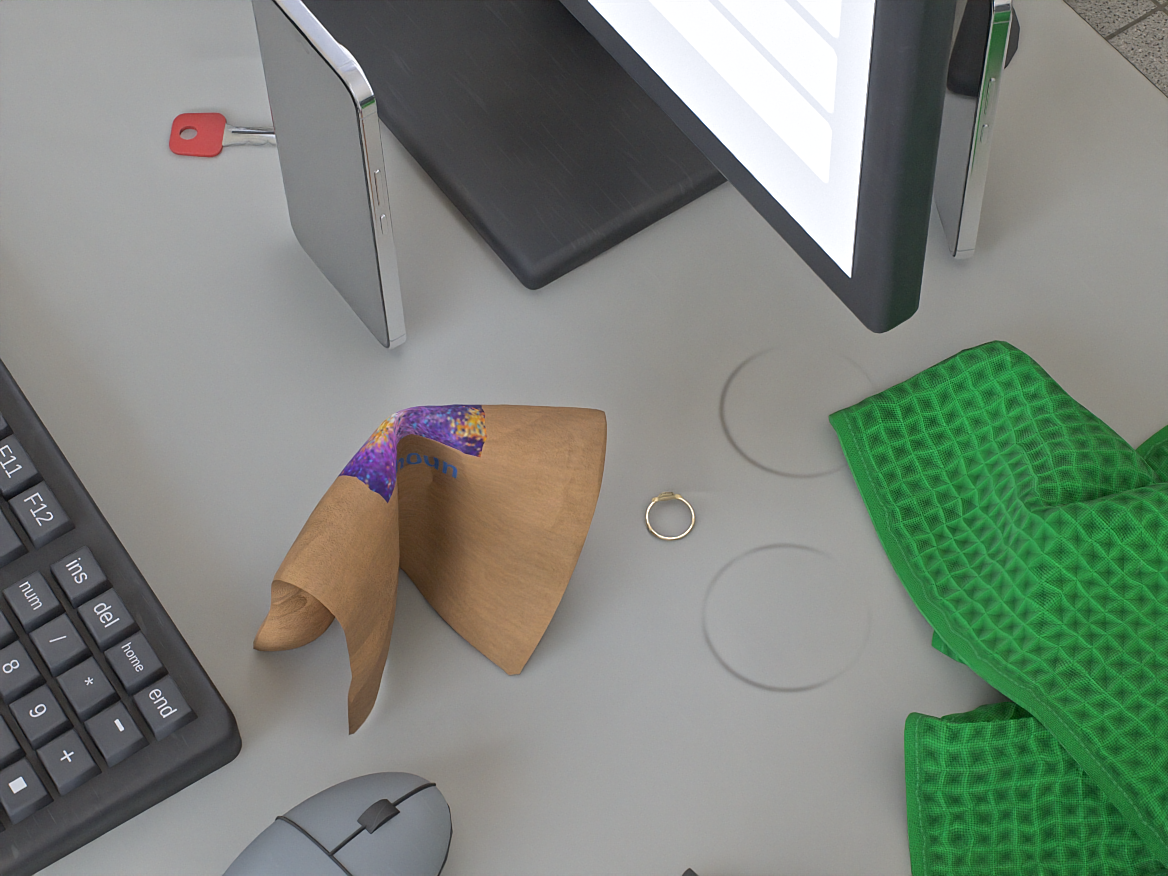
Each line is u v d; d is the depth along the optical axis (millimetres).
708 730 1018
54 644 1018
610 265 1134
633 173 1142
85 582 1030
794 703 1023
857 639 1037
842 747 1013
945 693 1024
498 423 984
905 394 1085
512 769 1012
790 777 1007
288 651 1041
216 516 1074
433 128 1158
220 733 1001
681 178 1140
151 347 1118
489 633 1031
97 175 1167
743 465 1080
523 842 996
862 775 1007
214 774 1014
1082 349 1106
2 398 1083
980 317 1116
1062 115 1171
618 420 1093
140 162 1170
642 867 989
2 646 1024
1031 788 985
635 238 1142
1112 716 981
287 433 1094
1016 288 1123
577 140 1152
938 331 1113
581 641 1040
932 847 988
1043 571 1016
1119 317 1114
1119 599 1009
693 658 1035
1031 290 1122
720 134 994
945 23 849
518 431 985
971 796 989
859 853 990
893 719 1019
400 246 1142
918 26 842
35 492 1052
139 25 1212
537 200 1136
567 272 1129
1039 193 1149
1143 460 1055
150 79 1195
